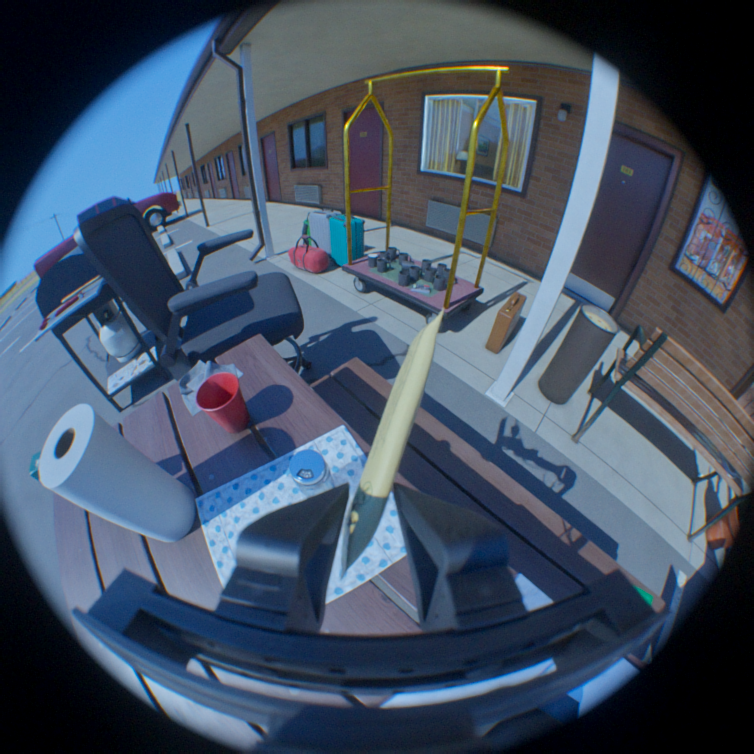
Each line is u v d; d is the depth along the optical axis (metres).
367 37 1.088
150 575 0.236
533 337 1.036
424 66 1.709
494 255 2.957
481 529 0.064
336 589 0.268
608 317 1.028
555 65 0.879
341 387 0.887
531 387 1.457
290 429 0.441
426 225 3.393
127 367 1.333
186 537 0.293
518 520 0.571
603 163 0.435
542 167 1.832
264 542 0.058
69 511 0.256
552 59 0.802
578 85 0.906
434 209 3.133
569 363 1.169
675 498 0.814
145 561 0.249
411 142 2.702
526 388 1.452
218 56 0.859
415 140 2.643
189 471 0.379
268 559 0.056
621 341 1.879
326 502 0.096
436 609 0.058
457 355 1.638
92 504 0.154
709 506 0.674
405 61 1.640
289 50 1.205
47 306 0.614
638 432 1.180
